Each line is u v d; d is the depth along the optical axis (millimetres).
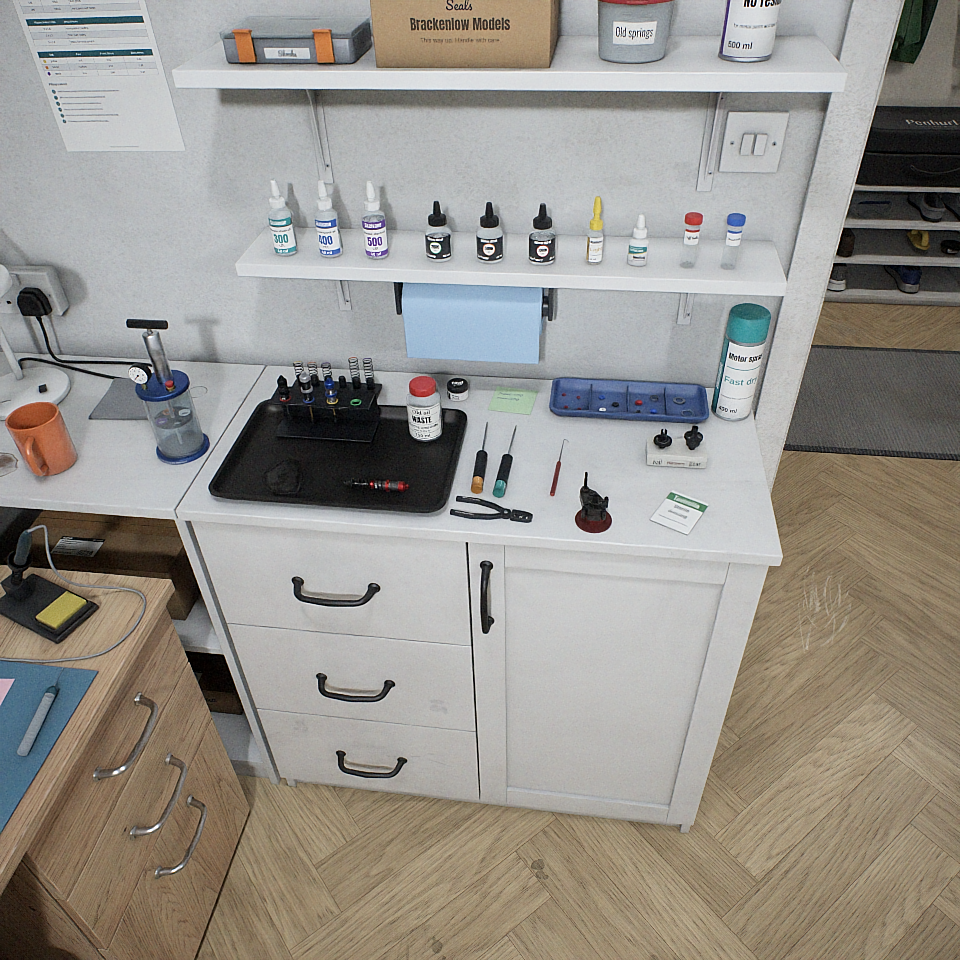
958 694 1940
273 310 1488
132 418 1417
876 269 3576
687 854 1665
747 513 1189
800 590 2208
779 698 1946
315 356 1541
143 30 1206
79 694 1118
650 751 1503
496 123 1222
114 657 1169
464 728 1525
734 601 1207
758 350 1280
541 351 1465
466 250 1282
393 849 1690
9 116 1321
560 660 1367
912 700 1931
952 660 2016
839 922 1556
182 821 1424
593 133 1212
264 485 1269
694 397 1417
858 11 1057
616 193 1264
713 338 1401
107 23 1207
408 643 1382
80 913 1133
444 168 1277
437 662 1405
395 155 1274
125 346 1588
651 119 1188
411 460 1307
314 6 1154
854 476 2569
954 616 2123
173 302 1507
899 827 1695
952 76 3169
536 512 1204
